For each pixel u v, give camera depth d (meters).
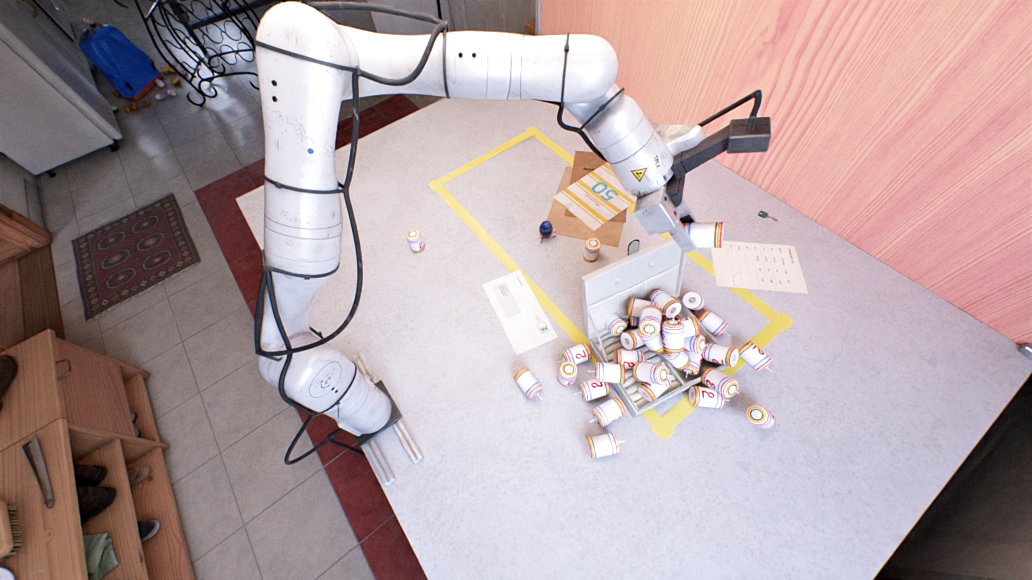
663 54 1.145
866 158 0.884
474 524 0.741
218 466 1.605
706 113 1.136
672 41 1.102
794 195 1.059
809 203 1.039
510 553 0.714
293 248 0.473
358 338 0.963
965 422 0.775
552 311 0.965
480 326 0.957
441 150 1.309
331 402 0.622
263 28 0.378
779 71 0.929
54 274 2.207
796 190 1.048
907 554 1.085
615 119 0.482
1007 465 1.107
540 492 0.761
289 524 1.477
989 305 0.851
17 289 2.164
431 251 1.089
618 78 1.326
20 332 2.014
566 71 0.437
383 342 0.953
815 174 0.988
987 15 0.646
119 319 2.018
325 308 1.016
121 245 2.280
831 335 0.885
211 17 3.274
